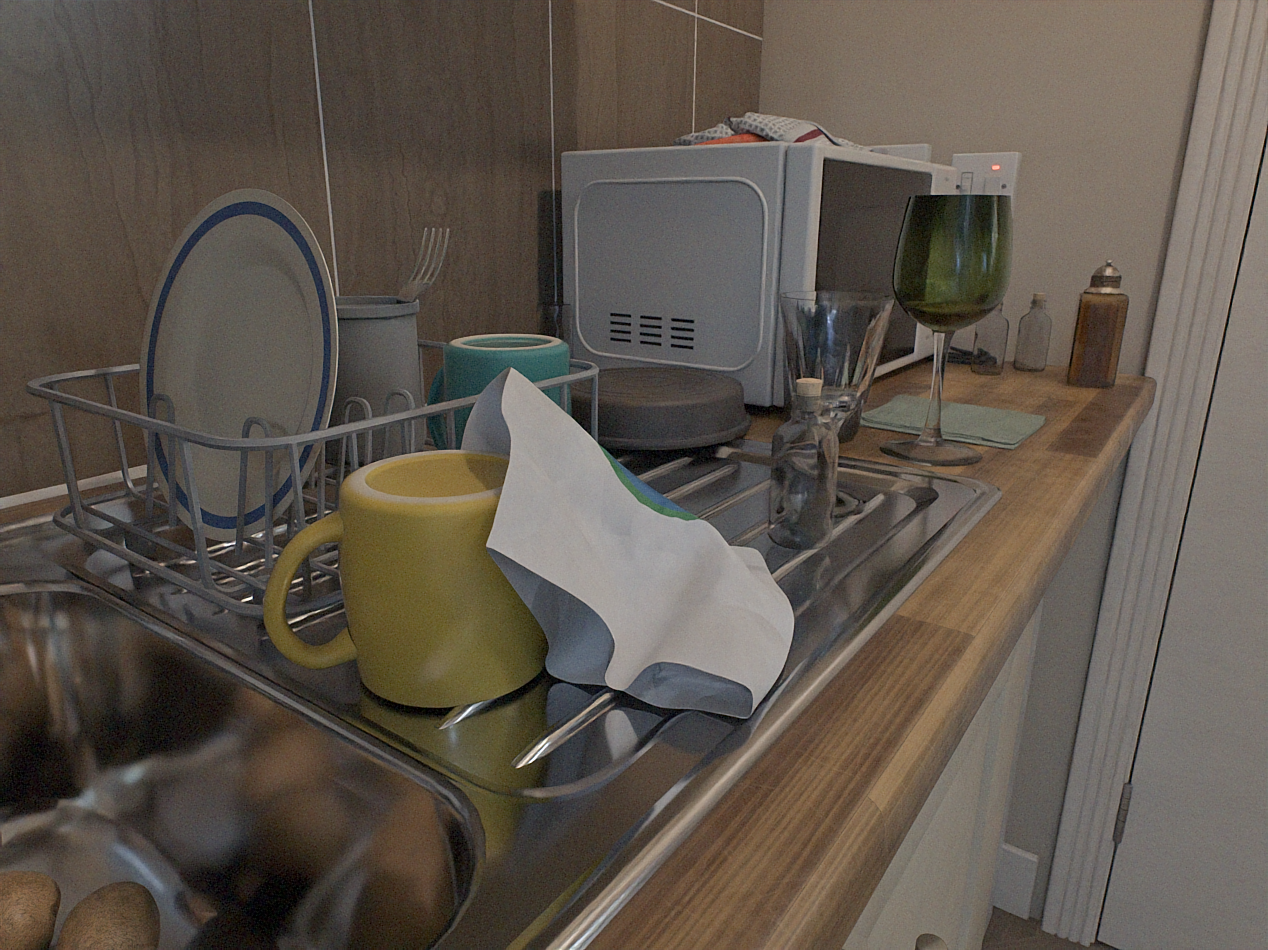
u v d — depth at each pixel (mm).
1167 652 1163
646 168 853
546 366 499
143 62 599
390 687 345
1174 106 1016
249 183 677
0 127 538
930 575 473
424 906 314
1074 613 1222
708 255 835
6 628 452
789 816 282
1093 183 1083
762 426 808
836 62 1234
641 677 366
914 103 1186
